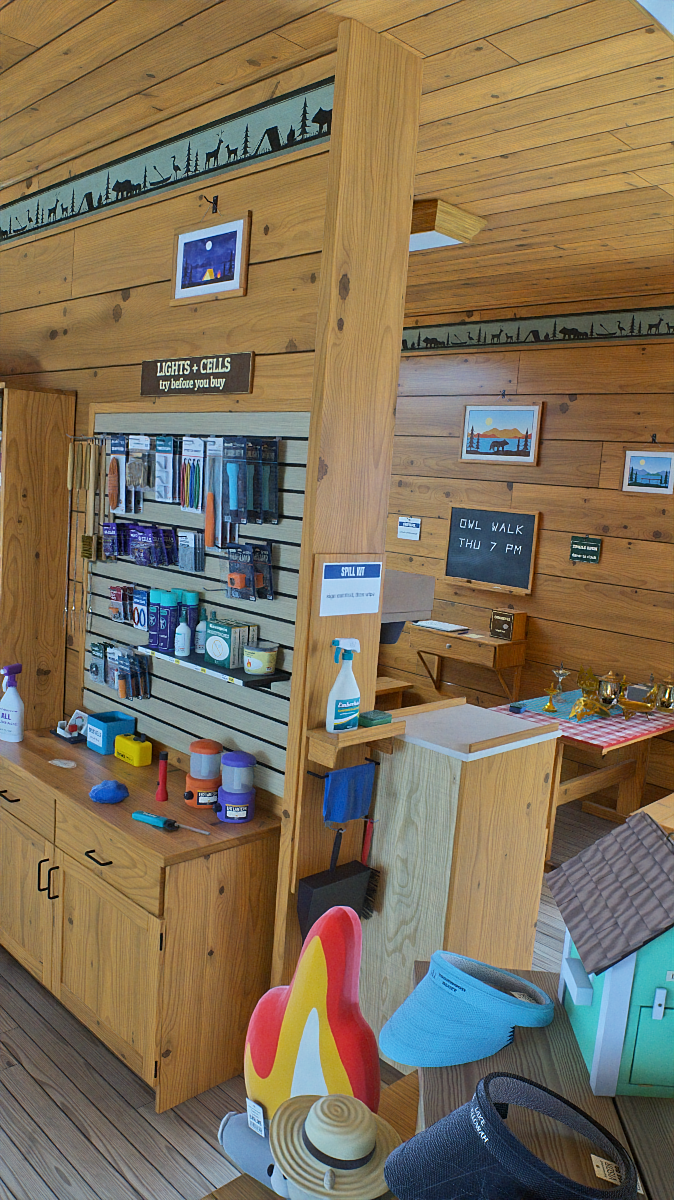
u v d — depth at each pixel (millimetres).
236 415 2791
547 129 2946
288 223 2621
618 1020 969
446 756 2619
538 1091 911
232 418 2806
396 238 2551
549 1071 1022
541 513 5628
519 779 2781
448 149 3201
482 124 2953
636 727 4410
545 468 5595
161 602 2843
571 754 5535
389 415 2636
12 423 3359
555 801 4367
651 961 963
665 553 5057
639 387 5129
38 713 3608
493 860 2745
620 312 5190
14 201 3880
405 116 2506
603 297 5246
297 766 2578
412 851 2725
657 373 5047
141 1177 2270
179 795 2847
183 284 2978
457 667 6144
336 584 2557
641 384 5119
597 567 5365
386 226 2517
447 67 2562
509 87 2658
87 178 3429
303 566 2524
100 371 3400
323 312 2431
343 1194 885
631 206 3647
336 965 1129
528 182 3475
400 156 2515
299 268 2594
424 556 6317
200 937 2531
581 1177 856
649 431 5097
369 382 2559
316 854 2662
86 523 3460
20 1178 2227
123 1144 2382
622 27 2247
